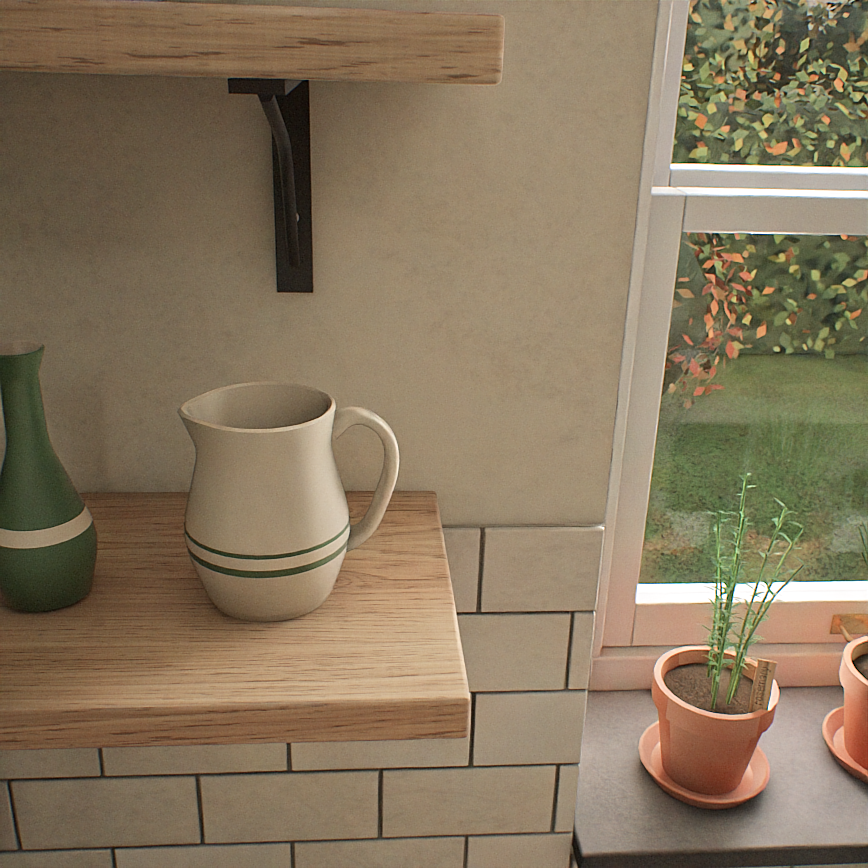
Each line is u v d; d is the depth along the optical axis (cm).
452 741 80.4
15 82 60.1
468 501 73.4
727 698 88.2
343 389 69.3
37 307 65.5
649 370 93.5
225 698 49.0
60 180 62.5
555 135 63.8
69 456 69.7
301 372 68.6
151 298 65.8
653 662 104.5
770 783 92.6
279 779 80.6
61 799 79.7
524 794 83.2
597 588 75.9
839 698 105.1
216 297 66.1
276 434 50.9
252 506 52.1
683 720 86.6
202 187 63.3
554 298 67.9
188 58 37.2
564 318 68.5
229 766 79.7
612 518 97.5
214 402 56.0
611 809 88.8
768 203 88.2
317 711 49.1
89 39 36.7
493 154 63.9
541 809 84.0
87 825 80.9
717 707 88.0
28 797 79.4
